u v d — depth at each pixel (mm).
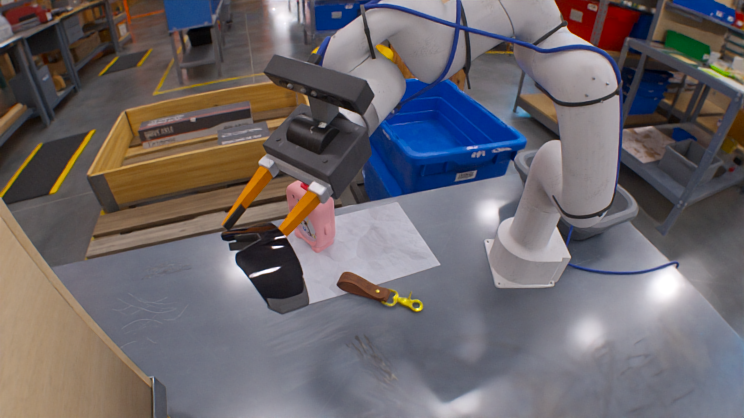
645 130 2166
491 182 924
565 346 558
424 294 648
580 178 401
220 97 2149
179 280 648
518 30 380
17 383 165
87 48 3790
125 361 343
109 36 4424
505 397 494
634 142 1993
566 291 651
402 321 603
